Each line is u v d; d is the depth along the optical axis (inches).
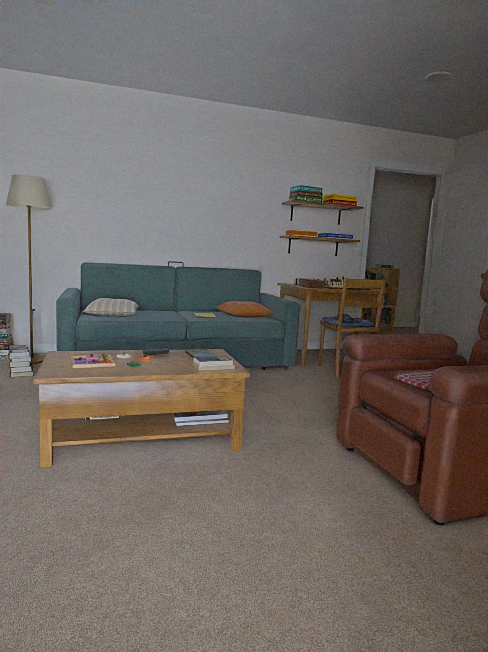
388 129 192.29
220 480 79.67
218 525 66.52
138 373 84.00
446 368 66.98
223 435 99.34
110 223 165.61
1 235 155.83
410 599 53.97
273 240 185.17
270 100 165.15
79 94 155.87
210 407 88.52
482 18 102.90
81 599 51.25
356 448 91.90
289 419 111.25
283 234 186.03
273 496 75.34
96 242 165.25
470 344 186.41
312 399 127.88
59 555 58.28
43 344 165.23
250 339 151.64
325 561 59.90
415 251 276.00
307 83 147.07
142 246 170.27
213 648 45.84
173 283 167.22
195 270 168.84
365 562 60.14
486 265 178.85
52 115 154.49
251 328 150.26
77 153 158.66
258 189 179.87
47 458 80.89
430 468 68.24
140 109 162.36
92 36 122.21
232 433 91.09
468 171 187.99
